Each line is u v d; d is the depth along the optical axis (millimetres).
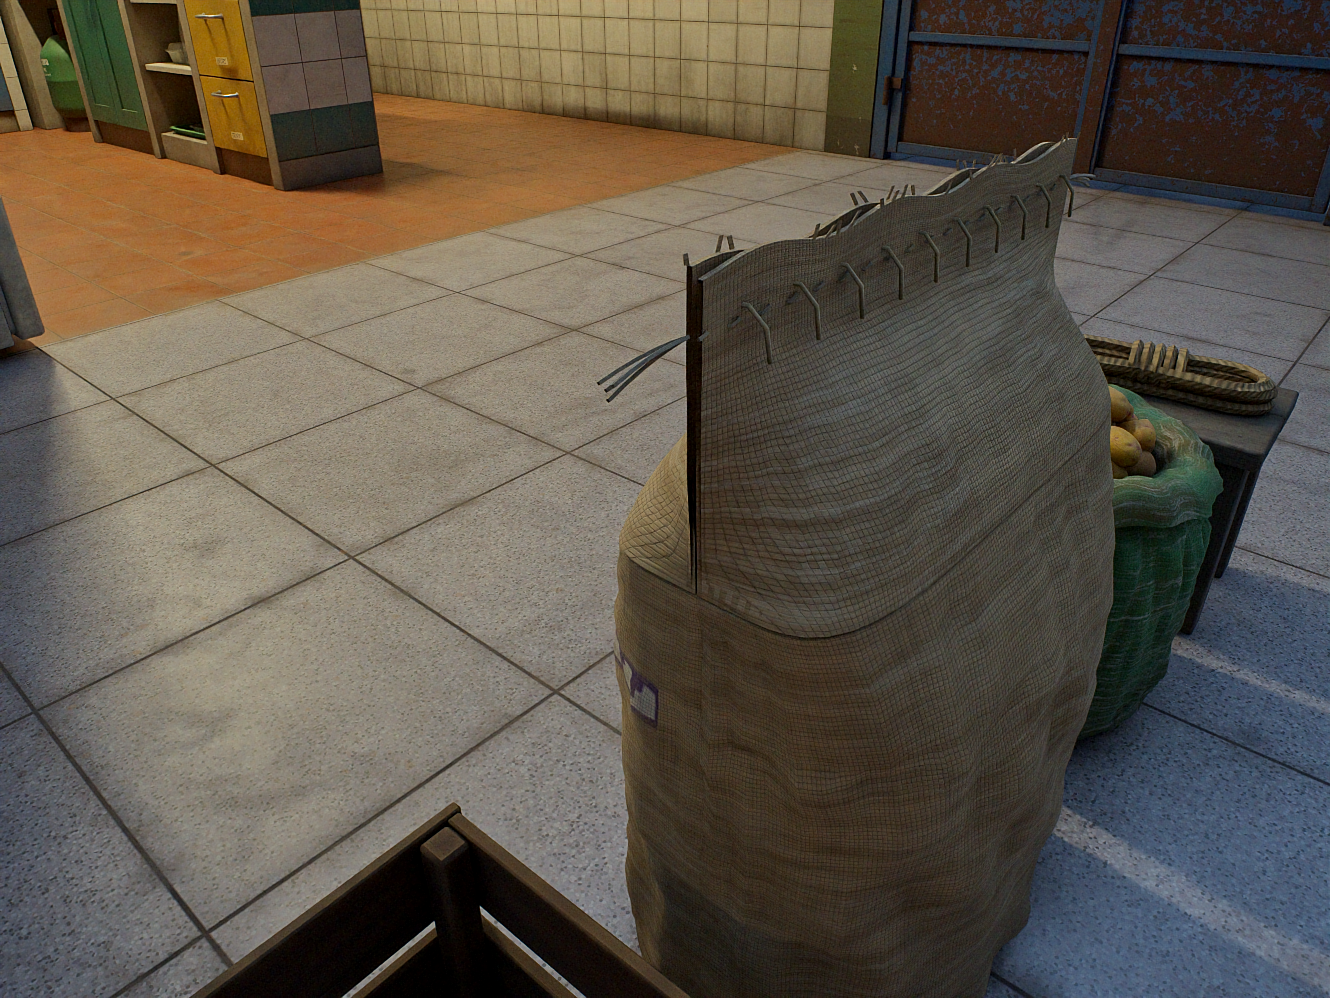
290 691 1039
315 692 1037
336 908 568
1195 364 1097
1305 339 1936
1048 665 563
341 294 2248
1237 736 961
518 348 1927
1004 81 3220
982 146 3356
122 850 853
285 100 3144
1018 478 543
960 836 547
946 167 3474
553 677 1056
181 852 851
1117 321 2034
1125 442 831
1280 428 1038
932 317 527
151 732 985
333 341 1976
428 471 1476
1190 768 925
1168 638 889
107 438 1592
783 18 3646
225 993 521
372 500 1400
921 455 484
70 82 4367
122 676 1062
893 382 487
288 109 3162
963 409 518
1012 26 3134
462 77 5011
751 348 431
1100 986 730
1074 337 625
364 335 2004
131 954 762
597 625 1136
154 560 1267
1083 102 3061
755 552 449
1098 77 2999
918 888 557
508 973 656
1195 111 2873
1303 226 2731
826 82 3629
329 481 1452
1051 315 612
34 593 1203
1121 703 908
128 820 883
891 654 470
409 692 1036
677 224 2778
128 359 1905
